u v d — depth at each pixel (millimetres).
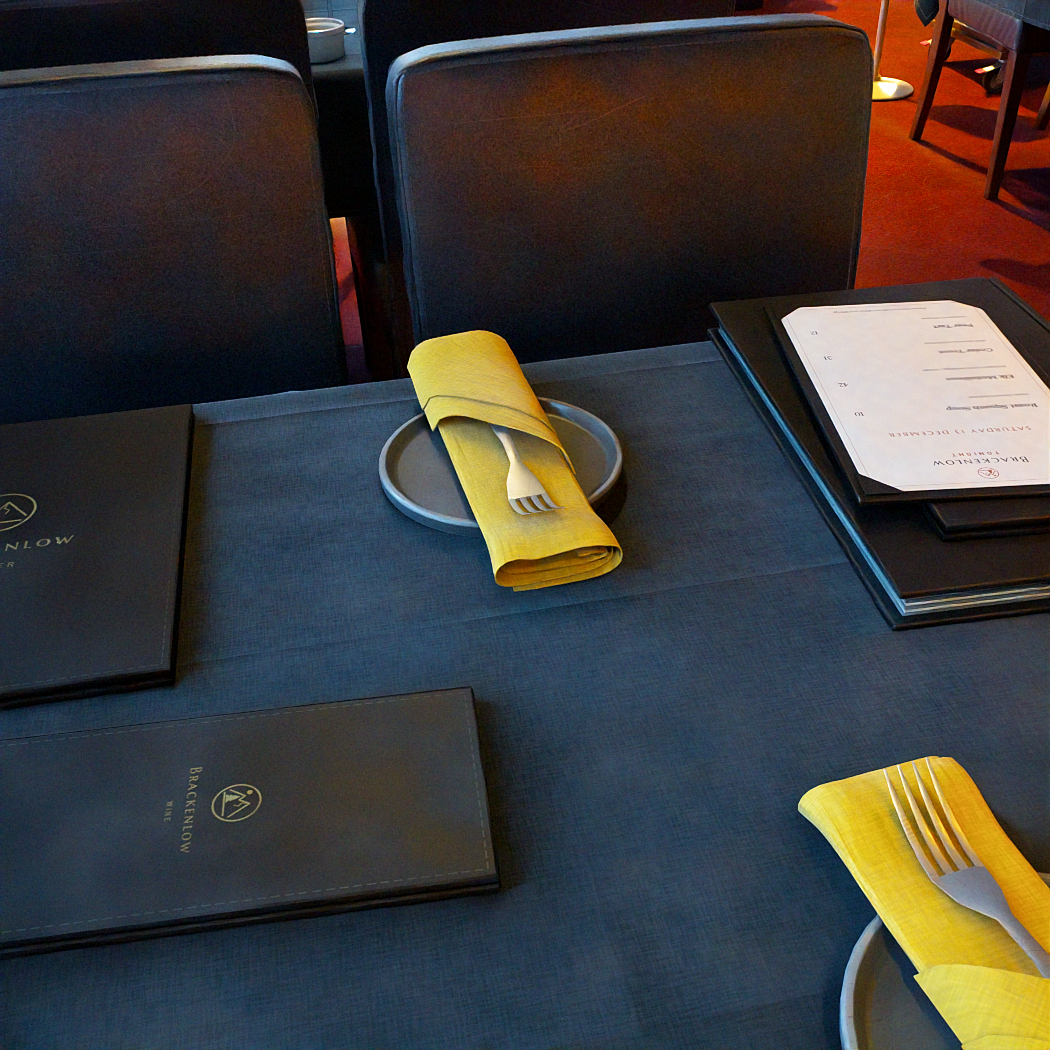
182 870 534
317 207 1072
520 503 733
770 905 525
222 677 656
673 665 653
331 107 1693
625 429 858
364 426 873
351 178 1760
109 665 648
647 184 1098
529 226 1095
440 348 873
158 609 686
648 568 724
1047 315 2649
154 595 696
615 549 704
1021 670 642
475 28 1374
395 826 551
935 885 496
